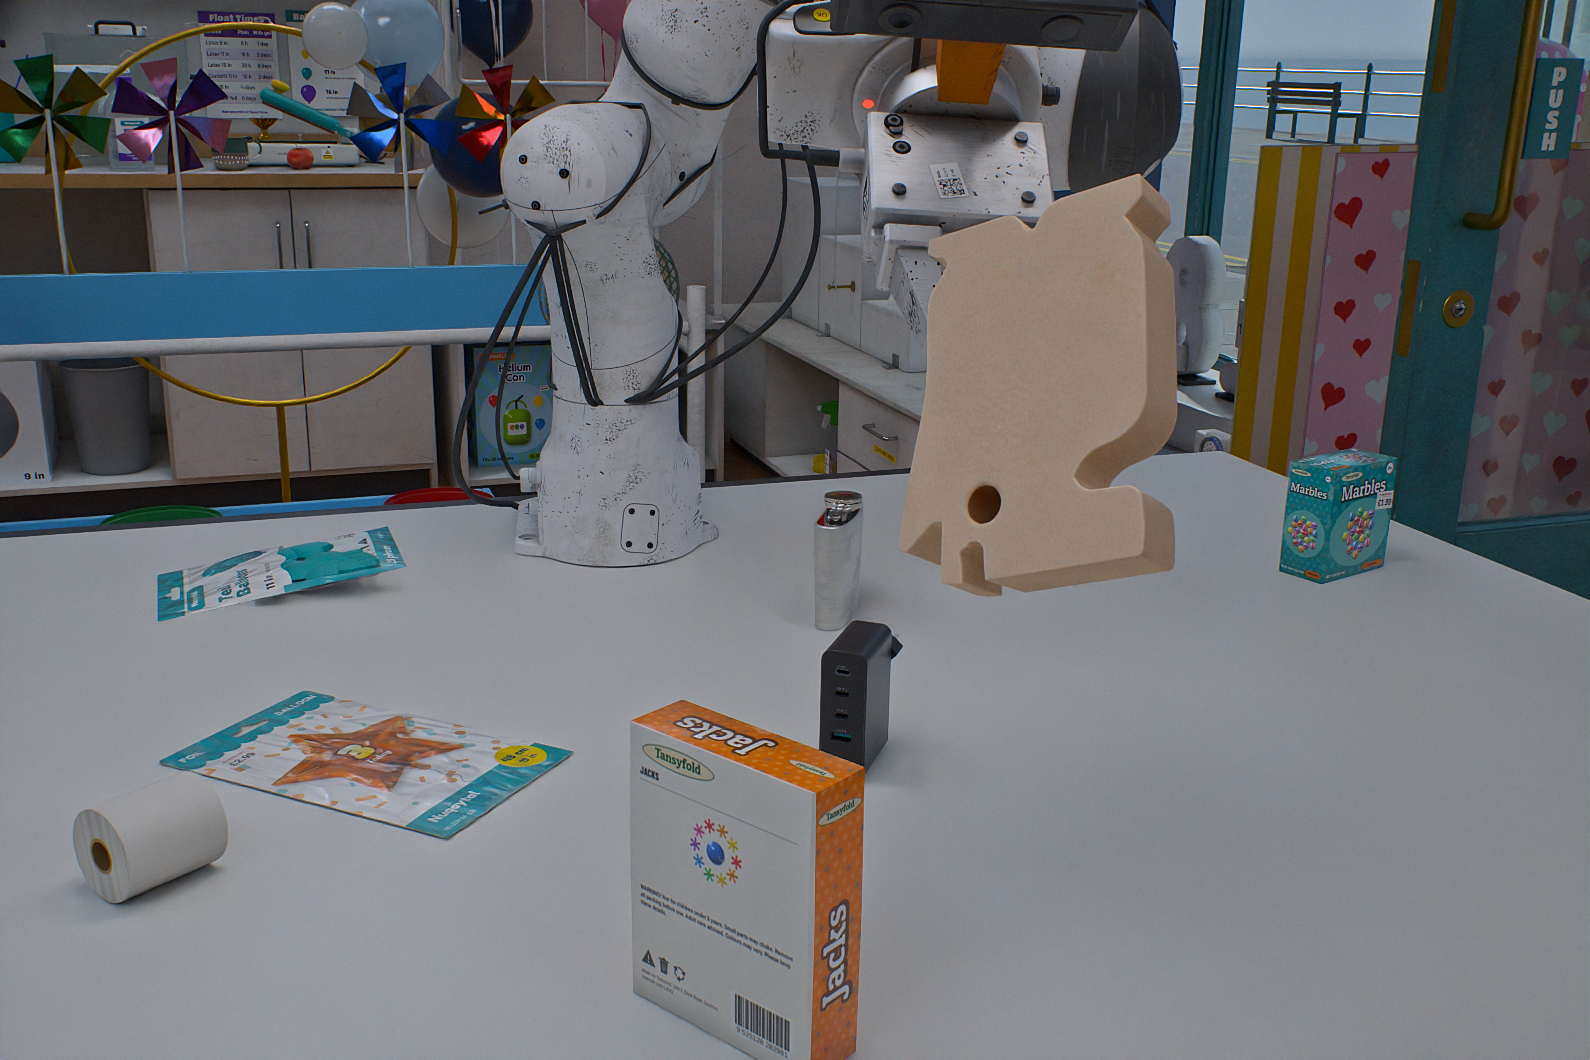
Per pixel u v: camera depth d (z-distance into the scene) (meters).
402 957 0.790
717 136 1.346
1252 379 2.587
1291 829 0.937
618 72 1.348
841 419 4.136
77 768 0.989
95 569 1.357
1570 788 0.998
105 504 4.382
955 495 0.614
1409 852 0.913
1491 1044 0.738
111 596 1.292
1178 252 3.520
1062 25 0.660
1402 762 1.030
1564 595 1.358
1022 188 0.690
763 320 4.872
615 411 1.360
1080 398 0.588
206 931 0.811
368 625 1.237
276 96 4.390
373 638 1.210
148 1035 0.727
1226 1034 0.740
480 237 3.239
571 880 0.864
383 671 1.147
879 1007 0.755
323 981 0.769
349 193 4.308
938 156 0.697
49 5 4.478
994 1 0.649
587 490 1.380
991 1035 0.735
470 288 2.325
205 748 1.014
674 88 1.293
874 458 3.944
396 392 4.495
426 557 1.403
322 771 0.982
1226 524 1.546
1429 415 2.039
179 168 2.173
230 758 1.000
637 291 1.329
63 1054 0.713
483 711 1.081
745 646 1.207
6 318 2.132
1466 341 2.027
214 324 2.220
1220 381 3.403
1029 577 0.594
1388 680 1.165
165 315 2.196
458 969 0.780
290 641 1.201
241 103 4.703
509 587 1.329
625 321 1.337
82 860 0.843
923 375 4.083
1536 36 1.860
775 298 5.445
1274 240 2.529
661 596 1.314
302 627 1.230
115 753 1.010
